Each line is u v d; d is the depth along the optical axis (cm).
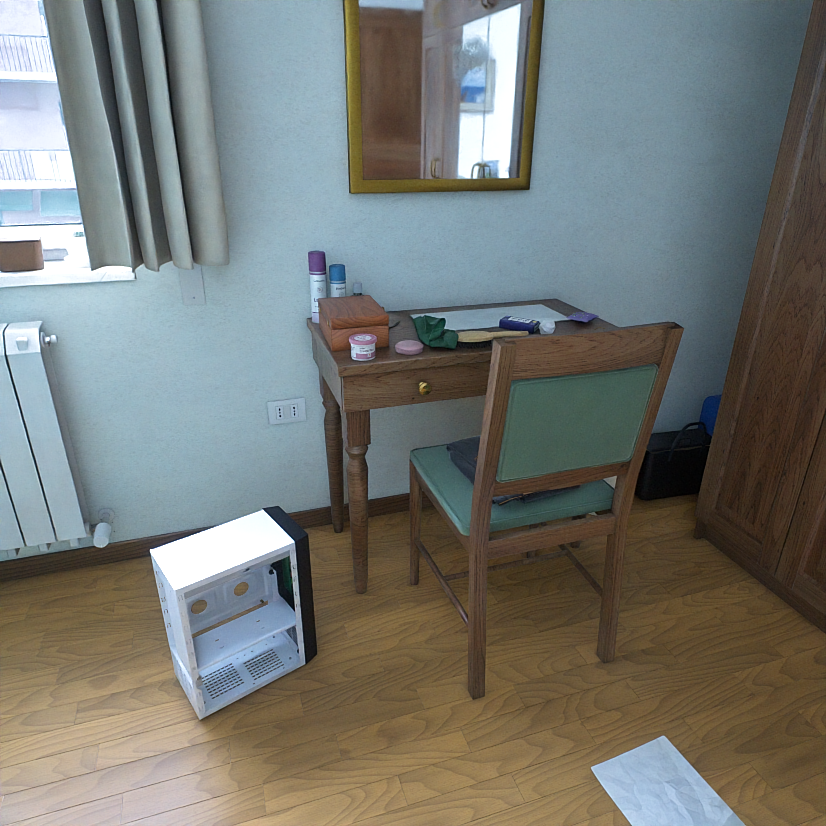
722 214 219.9
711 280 230.0
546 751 139.0
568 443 129.6
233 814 125.5
